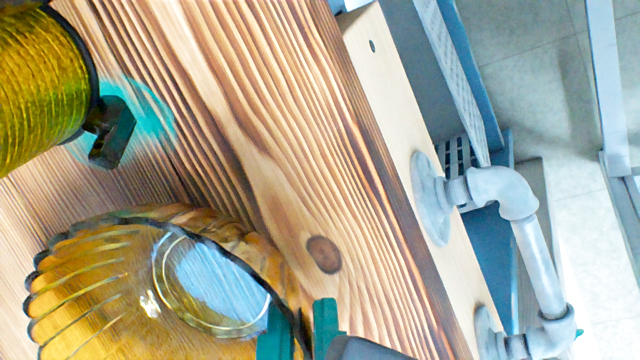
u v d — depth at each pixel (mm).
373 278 325
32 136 277
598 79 985
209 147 315
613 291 1292
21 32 279
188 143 317
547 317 430
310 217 318
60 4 300
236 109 302
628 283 1276
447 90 1089
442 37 929
